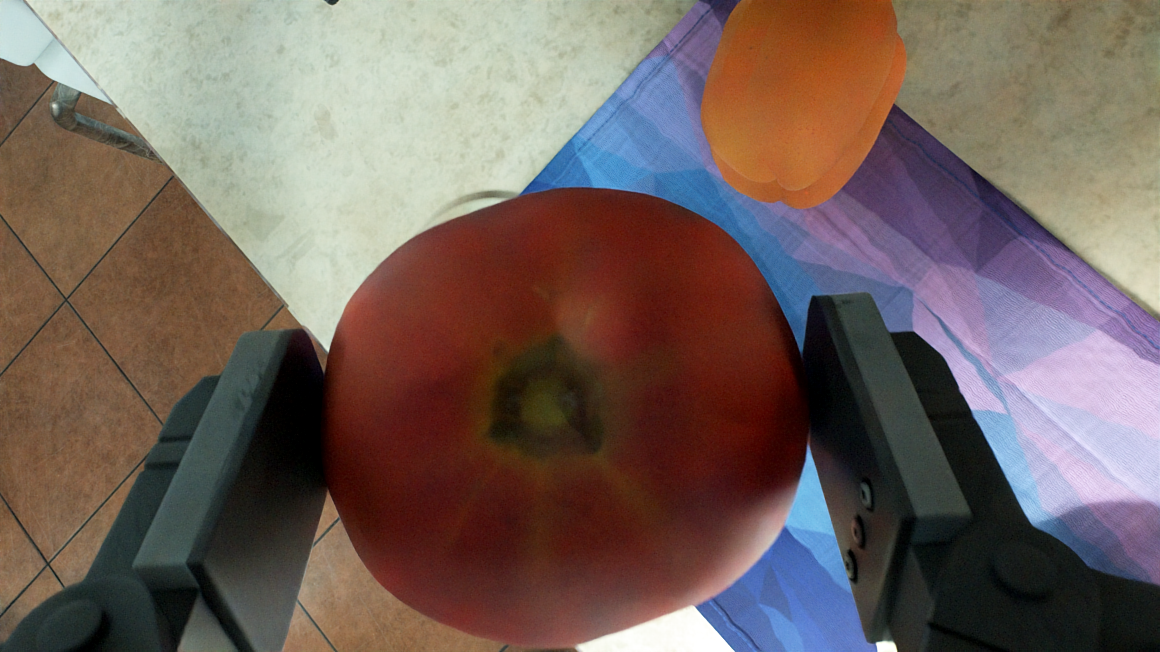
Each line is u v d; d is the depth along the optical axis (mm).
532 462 95
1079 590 71
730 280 100
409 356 96
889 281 357
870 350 97
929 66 362
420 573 98
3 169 1614
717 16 387
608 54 400
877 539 87
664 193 386
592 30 404
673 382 92
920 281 355
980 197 351
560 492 94
